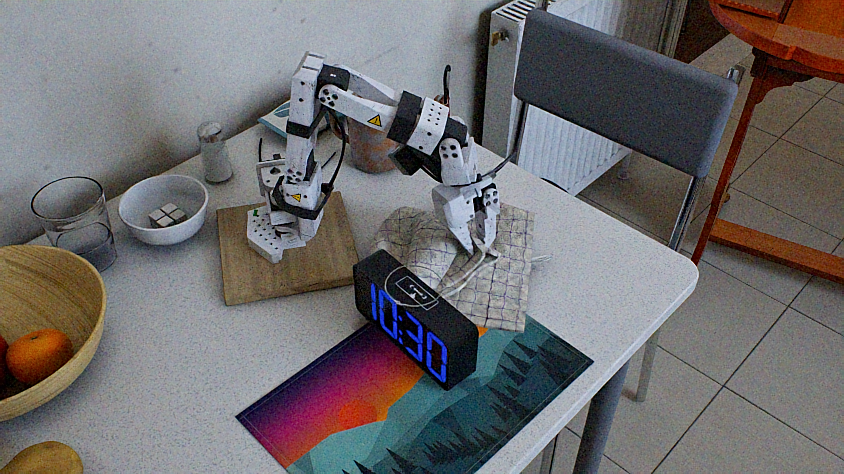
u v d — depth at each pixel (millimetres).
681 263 983
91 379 843
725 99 1179
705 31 2977
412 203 1062
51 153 988
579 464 1261
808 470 1615
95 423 802
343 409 816
